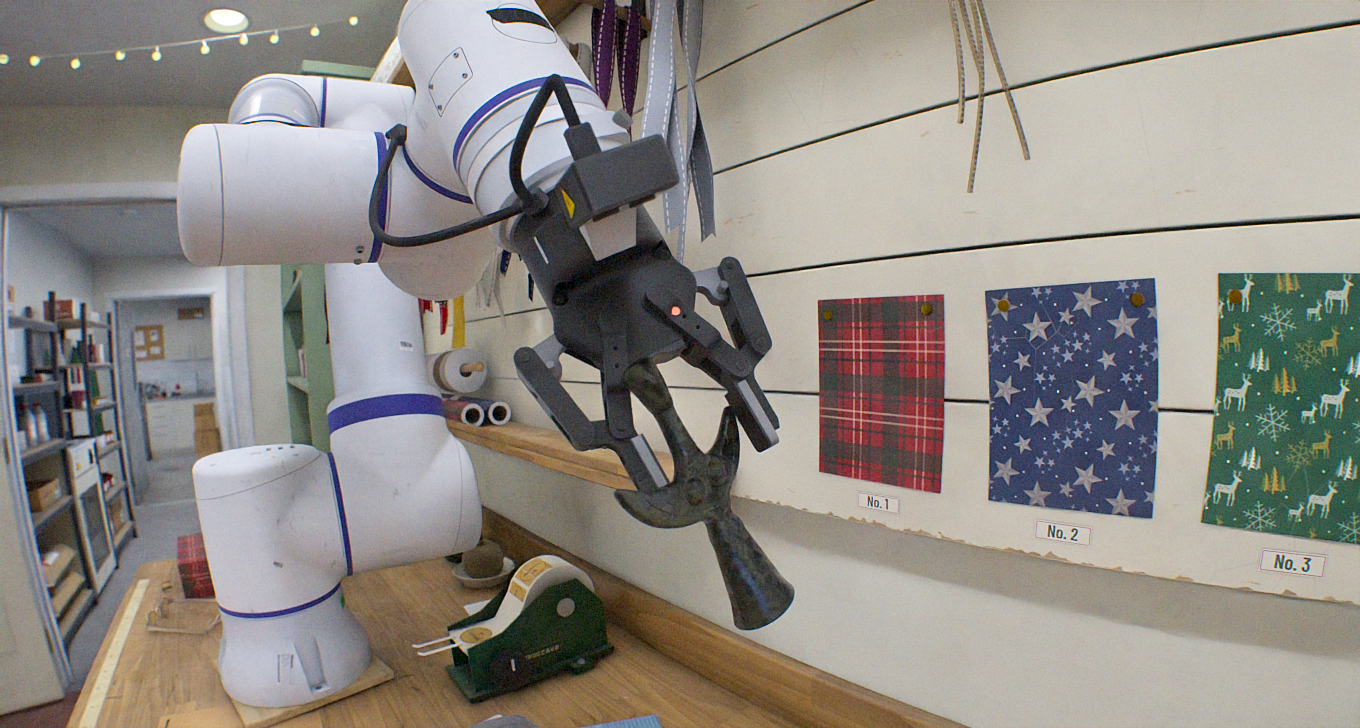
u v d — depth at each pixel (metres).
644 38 0.626
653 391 0.274
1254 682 0.242
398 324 0.707
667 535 0.703
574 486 0.872
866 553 0.484
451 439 0.724
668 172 0.231
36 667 1.371
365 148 0.349
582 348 0.293
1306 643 0.219
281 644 0.532
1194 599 0.279
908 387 0.422
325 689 0.547
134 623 0.666
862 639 0.490
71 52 1.215
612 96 0.685
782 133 0.491
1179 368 0.273
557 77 0.227
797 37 0.465
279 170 0.311
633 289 0.306
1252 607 0.248
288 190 0.316
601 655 0.690
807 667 0.530
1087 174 0.304
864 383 0.452
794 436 0.513
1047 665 0.357
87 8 1.056
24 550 1.445
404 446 0.652
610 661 0.682
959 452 0.393
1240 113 0.226
